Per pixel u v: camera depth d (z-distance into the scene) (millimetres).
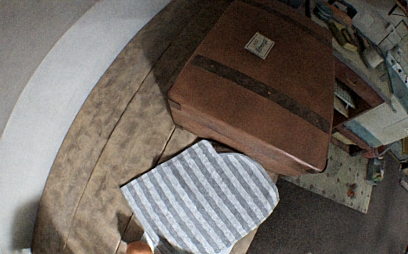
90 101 447
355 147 1257
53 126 358
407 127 579
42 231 318
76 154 401
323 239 1088
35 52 191
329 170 1275
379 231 1064
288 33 373
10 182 230
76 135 416
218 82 310
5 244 175
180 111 325
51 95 315
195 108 293
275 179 414
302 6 681
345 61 570
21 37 119
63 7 176
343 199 1197
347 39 559
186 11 577
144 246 317
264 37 357
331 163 1295
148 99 457
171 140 429
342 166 1291
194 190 392
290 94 314
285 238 1101
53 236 321
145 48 510
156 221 365
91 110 440
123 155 411
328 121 302
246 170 413
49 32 195
